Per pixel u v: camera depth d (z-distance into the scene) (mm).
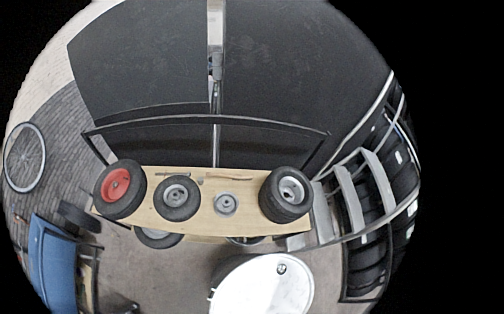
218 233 577
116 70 346
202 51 332
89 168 1323
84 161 1214
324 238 605
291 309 257
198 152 816
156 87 459
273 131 628
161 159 891
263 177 751
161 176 762
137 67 362
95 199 550
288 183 581
